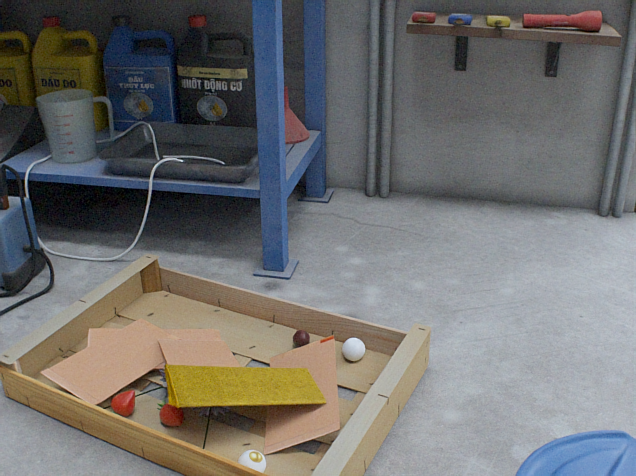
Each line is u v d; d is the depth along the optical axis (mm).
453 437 1042
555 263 1522
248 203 1814
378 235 1648
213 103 1663
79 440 1032
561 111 1686
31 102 1756
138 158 1575
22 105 1746
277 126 1338
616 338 1264
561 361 1206
